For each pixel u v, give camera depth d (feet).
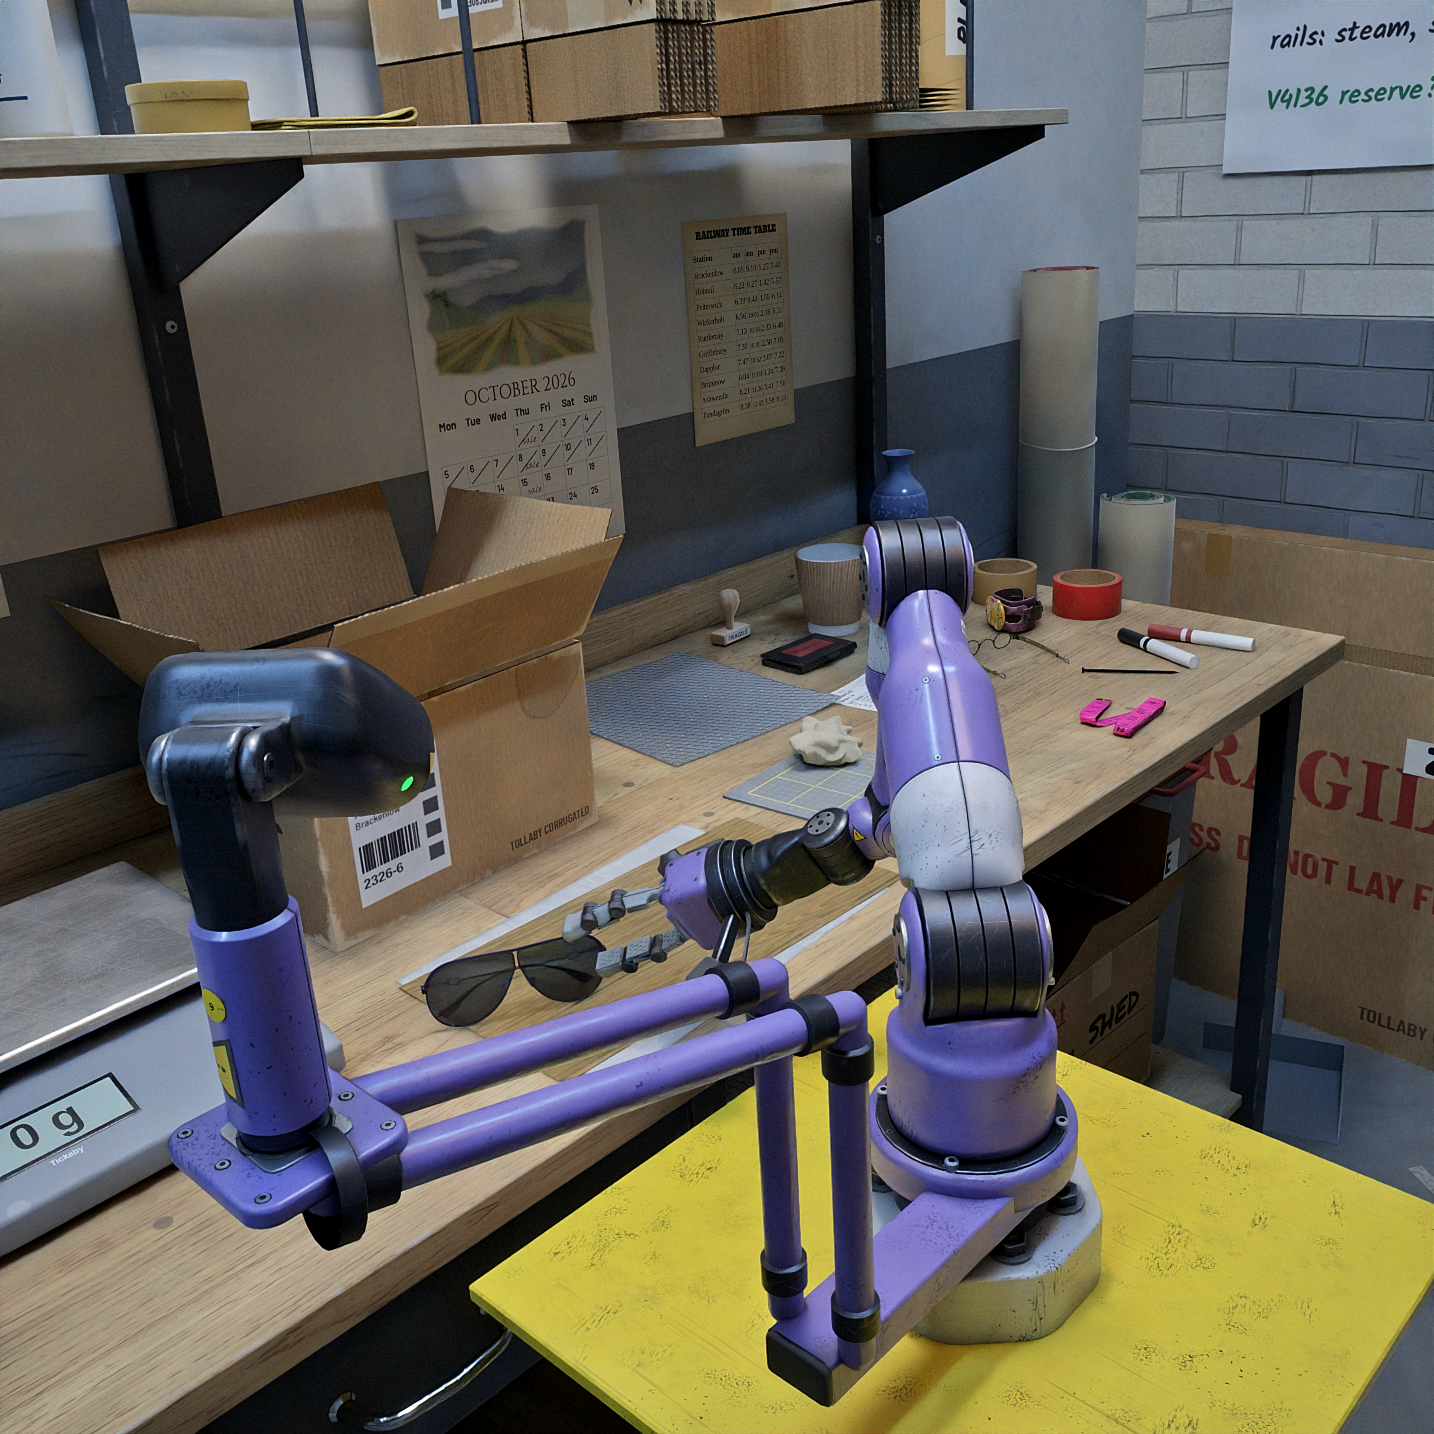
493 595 3.974
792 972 3.789
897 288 7.352
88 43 4.255
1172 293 8.909
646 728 5.520
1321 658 5.885
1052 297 7.764
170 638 3.604
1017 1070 2.477
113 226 4.481
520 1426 5.285
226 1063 1.462
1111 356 9.037
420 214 5.259
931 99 5.621
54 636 4.611
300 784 1.524
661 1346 2.614
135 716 4.864
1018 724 5.331
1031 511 8.243
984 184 7.705
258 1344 2.676
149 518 4.758
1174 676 5.710
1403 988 7.963
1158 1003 8.210
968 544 2.767
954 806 2.508
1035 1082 2.509
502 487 5.778
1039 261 8.235
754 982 2.020
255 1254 2.900
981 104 7.542
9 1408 2.564
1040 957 2.433
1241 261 8.555
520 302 5.654
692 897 3.326
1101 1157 3.029
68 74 4.295
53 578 4.571
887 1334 2.279
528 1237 3.316
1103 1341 2.563
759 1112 2.148
